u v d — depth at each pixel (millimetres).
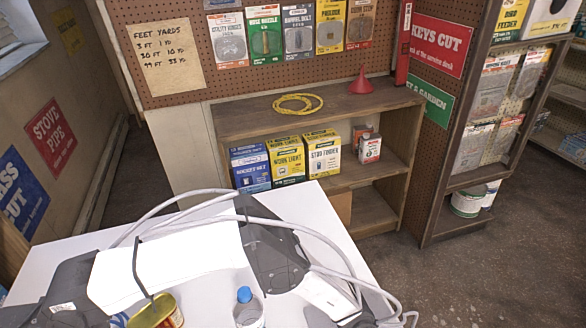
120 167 2689
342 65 1564
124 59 1256
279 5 1324
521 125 2750
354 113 1350
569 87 2428
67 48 2291
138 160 2765
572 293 1562
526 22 1174
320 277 440
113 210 2242
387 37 1553
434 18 1342
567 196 2124
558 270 1671
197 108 1489
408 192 1847
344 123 1795
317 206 1035
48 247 948
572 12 1214
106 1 1143
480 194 1769
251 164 1453
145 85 1341
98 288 348
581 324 1439
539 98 1412
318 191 1097
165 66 1321
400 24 1403
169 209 2221
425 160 1622
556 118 2635
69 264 380
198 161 1649
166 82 1358
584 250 1765
